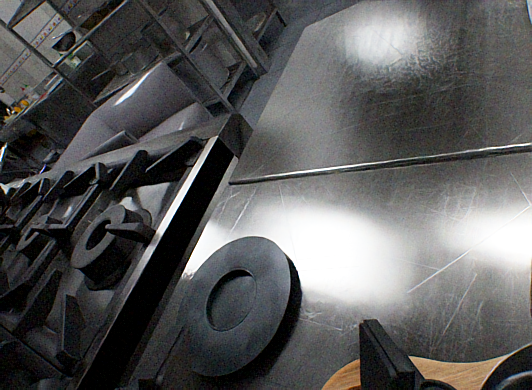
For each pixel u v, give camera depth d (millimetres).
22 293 636
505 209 259
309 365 274
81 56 3451
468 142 314
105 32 3084
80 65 3305
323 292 306
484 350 215
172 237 499
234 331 323
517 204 256
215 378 317
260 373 294
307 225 367
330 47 592
